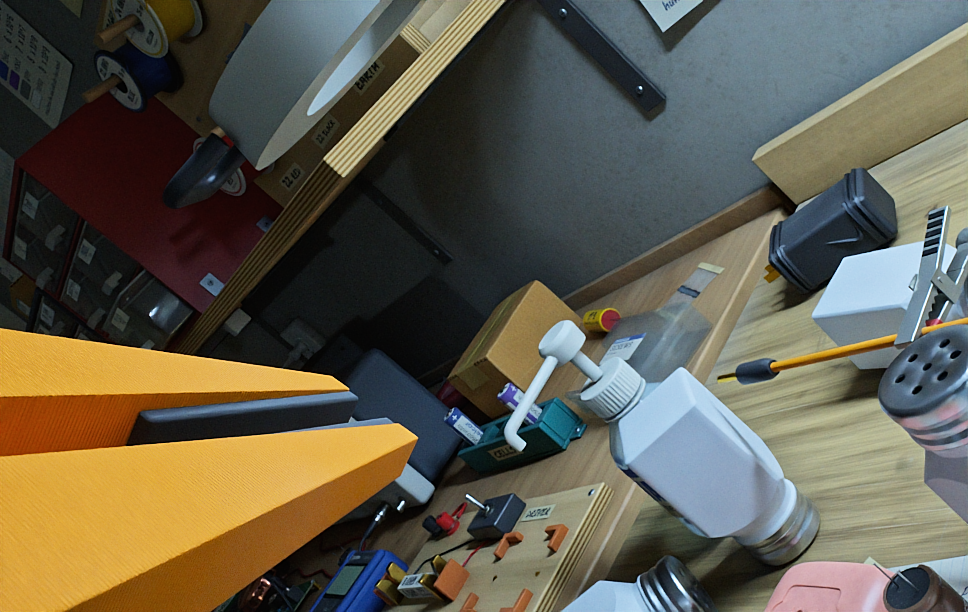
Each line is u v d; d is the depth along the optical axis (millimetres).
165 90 895
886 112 673
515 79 873
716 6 713
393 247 1197
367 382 974
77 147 930
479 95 913
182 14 774
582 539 639
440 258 1150
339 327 1447
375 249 1223
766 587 461
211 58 834
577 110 861
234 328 1015
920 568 342
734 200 843
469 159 991
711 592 493
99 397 84
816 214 624
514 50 848
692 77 770
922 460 438
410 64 707
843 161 721
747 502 444
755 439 468
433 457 986
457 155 997
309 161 873
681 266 893
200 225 965
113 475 72
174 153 974
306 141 852
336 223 1226
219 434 97
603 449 731
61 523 63
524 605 617
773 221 793
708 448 436
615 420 515
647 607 459
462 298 1201
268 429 103
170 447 80
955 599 334
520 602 616
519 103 893
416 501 969
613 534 630
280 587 1078
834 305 495
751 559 486
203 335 947
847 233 606
